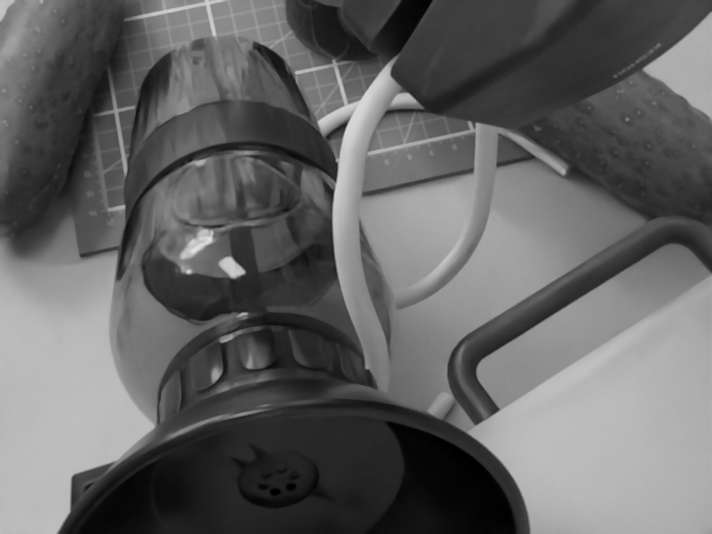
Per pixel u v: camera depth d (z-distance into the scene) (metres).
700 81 0.518
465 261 0.408
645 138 0.453
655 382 0.367
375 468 0.317
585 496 0.351
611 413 0.363
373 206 0.494
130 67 0.529
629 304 0.469
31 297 0.480
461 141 0.504
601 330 0.464
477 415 0.375
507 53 0.270
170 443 0.252
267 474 0.326
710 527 0.345
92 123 0.515
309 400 0.253
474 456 0.270
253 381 0.299
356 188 0.298
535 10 0.264
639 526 0.346
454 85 0.280
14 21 0.486
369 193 0.496
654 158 0.453
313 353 0.311
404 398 0.453
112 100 0.521
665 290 0.471
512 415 0.365
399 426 0.306
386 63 0.525
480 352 0.386
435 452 0.306
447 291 0.474
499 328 0.388
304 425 0.304
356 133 0.294
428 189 0.497
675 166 0.451
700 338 0.374
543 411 0.364
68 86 0.485
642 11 0.281
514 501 0.281
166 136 0.397
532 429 0.362
